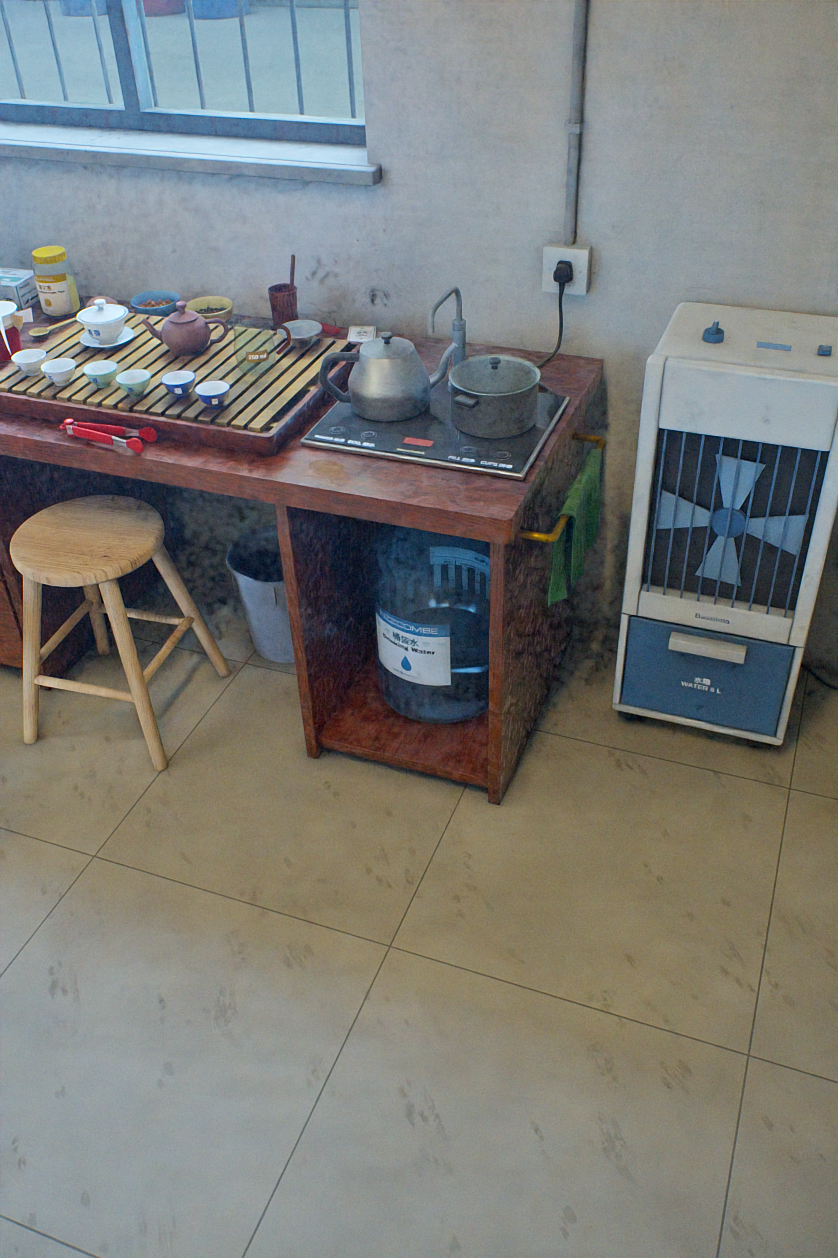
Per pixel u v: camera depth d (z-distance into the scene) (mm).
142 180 2327
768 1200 1525
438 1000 1792
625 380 2198
